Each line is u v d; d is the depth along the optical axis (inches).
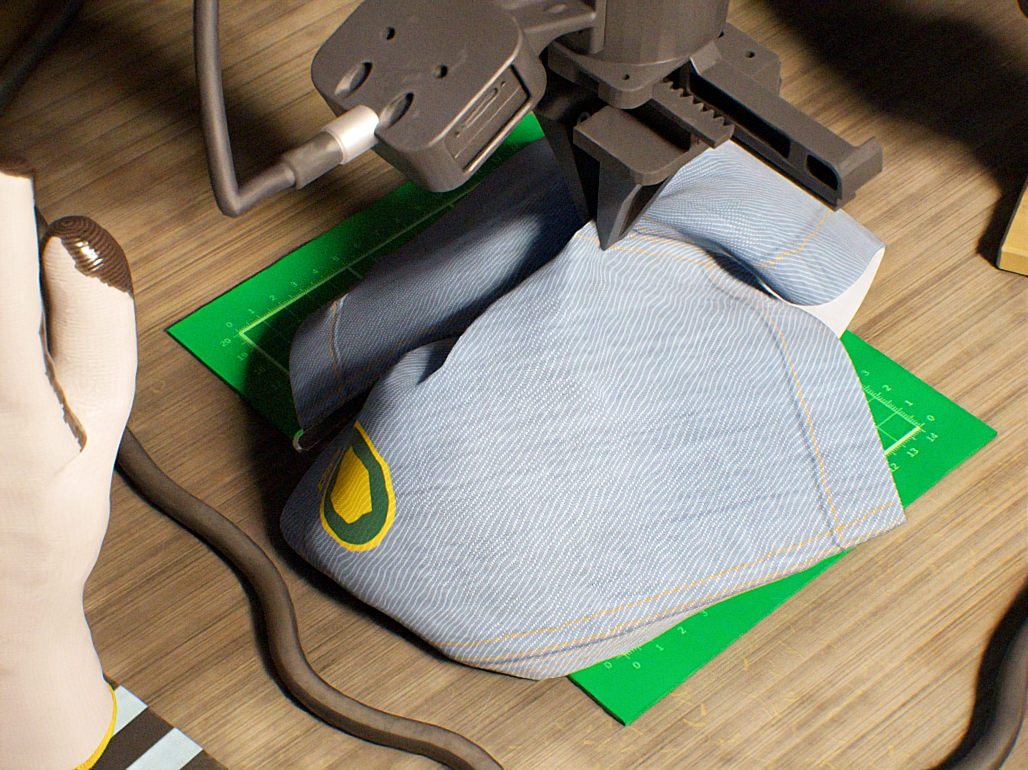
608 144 26.32
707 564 28.46
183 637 30.02
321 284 34.21
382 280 31.43
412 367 28.52
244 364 33.16
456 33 24.02
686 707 28.96
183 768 28.46
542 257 29.86
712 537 28.46
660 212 29.34
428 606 28.88
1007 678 28.53
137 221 35.48
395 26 24.27
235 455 32.13
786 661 29.37
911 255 34.29
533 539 28.27
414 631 29.30
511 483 28.10
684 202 29.51
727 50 26.59
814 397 28.87
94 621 30.26
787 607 29.95
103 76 37.90
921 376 32.62
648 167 26.10
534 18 24.63
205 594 30.49
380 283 31.35
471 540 28.37
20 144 36.82
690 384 28.57
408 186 35.60
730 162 30.44
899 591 30.06
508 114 24.48
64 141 36.83
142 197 35.85
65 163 36.47
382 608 29.35
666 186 30.20
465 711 29.05
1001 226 34.63
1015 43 37.53
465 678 29.39
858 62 37.36
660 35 25.47
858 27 37.97
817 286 29.69
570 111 27.65
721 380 28.65
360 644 29.83
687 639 29.53
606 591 28.34
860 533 28.67
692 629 29.63
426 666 29.55
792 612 29.89
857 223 32.39
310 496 30.23
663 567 28.39
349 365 30.47
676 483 28.39
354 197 35.65
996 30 37.77
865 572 30.29
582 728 28.80
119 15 38.99
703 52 26.00
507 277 29.53
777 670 29.28
